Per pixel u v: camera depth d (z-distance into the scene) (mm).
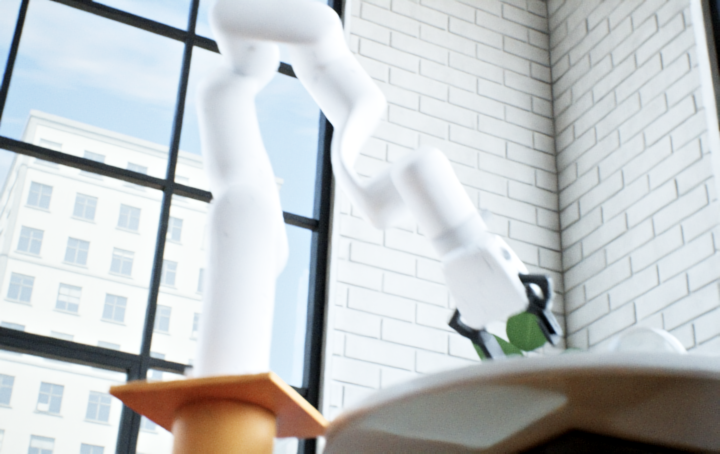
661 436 1257
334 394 2932
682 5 3244
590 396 1148
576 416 1207
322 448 1366
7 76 2997
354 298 3095
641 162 3245
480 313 1421
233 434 1289
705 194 2942
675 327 2923
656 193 3137
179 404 1333
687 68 3150
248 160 1508
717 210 2882
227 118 1532
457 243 1384
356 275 3129
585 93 3641
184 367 2869
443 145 3496
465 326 1468
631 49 3436
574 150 3605
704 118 3024
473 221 1391
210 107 1549
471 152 3538
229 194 1456
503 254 1399
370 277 3148
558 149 3699
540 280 1378
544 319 1394
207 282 1421
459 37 3752
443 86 3606
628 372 1085
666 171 3121
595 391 1134
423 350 3135
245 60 1590
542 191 3606
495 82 3732
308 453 2913
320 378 3024
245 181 1524
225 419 1295
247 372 1254
